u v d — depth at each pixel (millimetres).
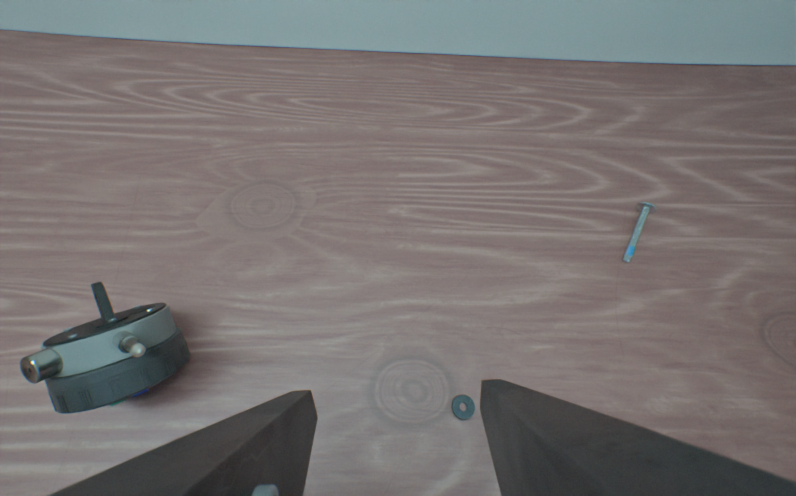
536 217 294
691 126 342
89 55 345
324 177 300
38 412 222
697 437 232
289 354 242
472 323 256
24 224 272
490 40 354
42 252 263
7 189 283
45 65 337
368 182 300
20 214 275
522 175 310
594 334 256
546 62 370
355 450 221
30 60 338
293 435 84
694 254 286
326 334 248
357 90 342
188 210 283
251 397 230
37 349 237
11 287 252
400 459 220
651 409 238
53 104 319
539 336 254
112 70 339
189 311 251
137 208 281
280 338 246
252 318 251
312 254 272
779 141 338
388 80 349
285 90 338
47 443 216
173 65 345
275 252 271
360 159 309
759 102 358
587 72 366
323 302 257
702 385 246
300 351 243
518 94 349
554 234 288
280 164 304
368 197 294
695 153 329
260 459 65
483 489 215
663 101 354
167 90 332
